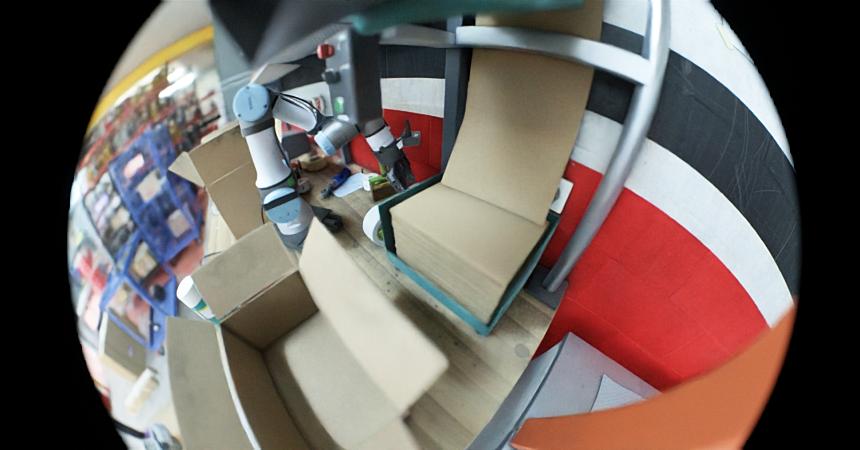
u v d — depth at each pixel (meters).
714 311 0.199
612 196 0.276
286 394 0.299
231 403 0.156
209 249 0.563
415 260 0.465
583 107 0.280
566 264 0.412
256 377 0.260
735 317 0.137
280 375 0.324
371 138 0.460
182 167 0.350
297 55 0.395
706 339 0.221
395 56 0.485
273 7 0.071
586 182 0.369
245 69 1.569
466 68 0.379
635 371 0.454
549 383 0.391
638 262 0.351
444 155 0.545
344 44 0.211
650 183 0.264
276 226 0.590
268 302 0.322
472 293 0.383
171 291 1.050
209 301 0.235
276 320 0.354
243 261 0.279
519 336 0.423
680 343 0.298
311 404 0.297
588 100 0.274
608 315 0.472
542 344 0.755
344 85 0.267
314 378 0.335
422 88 0.507
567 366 0.415
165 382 0.555
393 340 0.211
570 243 0.390
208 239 0.602
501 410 0.532
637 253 0.345
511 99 0.354
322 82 0.772
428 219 0.400
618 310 0.440
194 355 0.158
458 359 0.391
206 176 0.390
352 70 0.240
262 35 0.086
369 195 0.792
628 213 0.328
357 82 0.258
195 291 0.263
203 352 0.177
